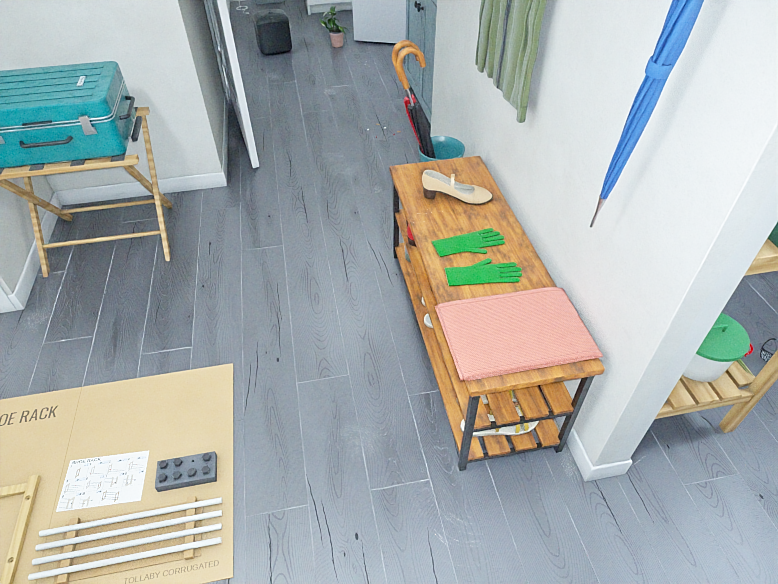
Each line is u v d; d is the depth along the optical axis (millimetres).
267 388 1985
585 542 1594
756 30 877
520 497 1690
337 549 1590
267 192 2836
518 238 1839
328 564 1561
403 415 1898
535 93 1687
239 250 2520
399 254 2379
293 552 1585
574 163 1513
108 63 2183
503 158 2025
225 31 2472
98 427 1875
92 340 2155
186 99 2535
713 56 972
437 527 1630
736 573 1530
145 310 2264
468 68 2262
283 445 1825
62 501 1694
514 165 1932
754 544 1583
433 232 1867
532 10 1498
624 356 1404
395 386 1983
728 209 989
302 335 2158
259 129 3291
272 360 2074
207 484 1727
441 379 1917
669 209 1149
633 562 1553
